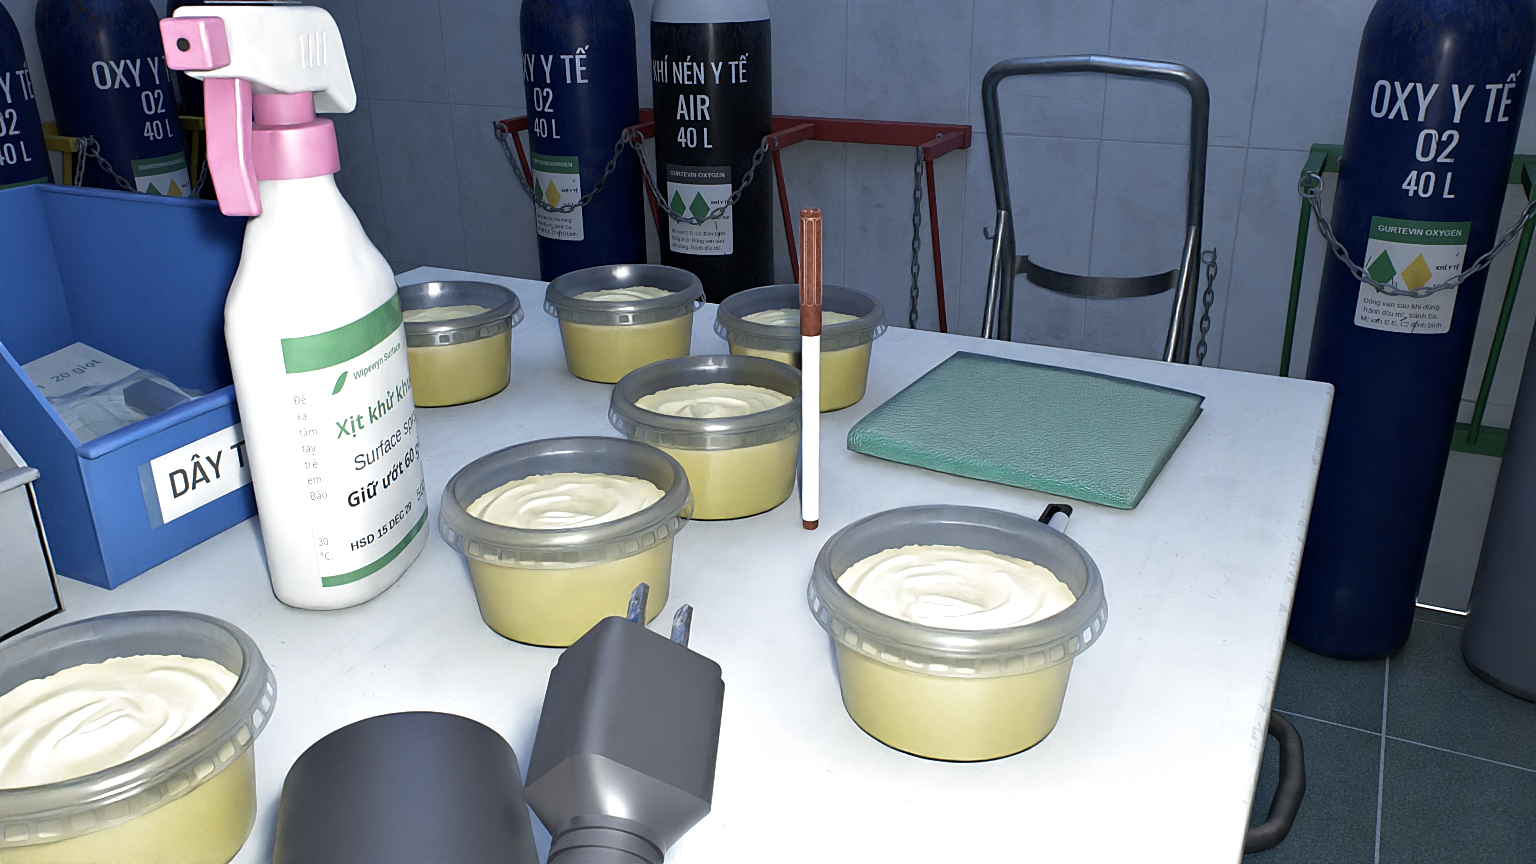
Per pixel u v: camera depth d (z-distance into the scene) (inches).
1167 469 24.02
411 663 17.98
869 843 14.27
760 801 14.99
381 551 19.51
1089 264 90.04
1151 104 84.22
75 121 94.82
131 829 12.77
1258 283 85.09
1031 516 22.18
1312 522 79.21
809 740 16.11
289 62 17.12
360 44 113.96
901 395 26.32
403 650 18.31
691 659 9.73
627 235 98.75
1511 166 74.57
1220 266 85.85
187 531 21.36
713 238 91.86
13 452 18.56
